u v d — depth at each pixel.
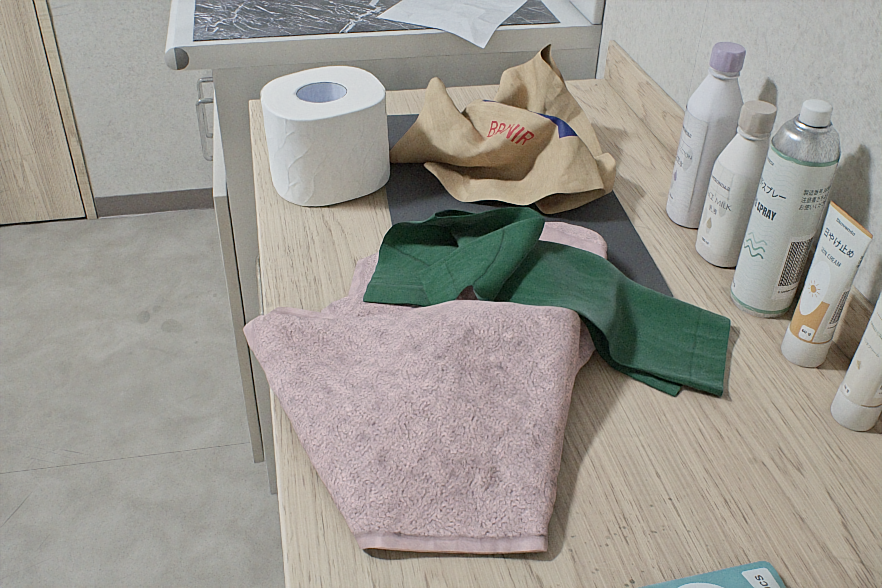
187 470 1.540
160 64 1.997
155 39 1.961
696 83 0.886
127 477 1.523
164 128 2.092
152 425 1.625
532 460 0.549
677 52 0.919
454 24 1.087
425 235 0.747
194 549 1.407
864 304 0.646
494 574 0.508
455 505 0.530
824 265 0.623
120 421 1.631
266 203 0.833
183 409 1.661
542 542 0.516
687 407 0.625
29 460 1.546
